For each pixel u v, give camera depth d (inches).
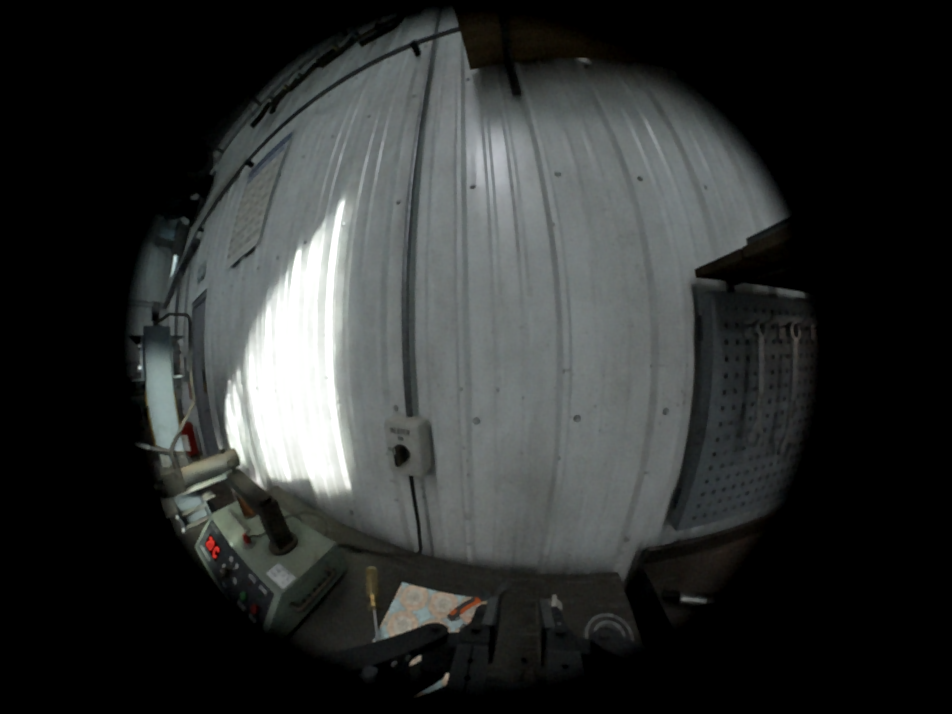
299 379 24.44
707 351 11.69
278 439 26.49
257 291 27.86
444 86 18.03
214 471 18.24
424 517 20.13
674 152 12.10
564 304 15.64
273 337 26.17
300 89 29.49
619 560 14.31
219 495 42.53
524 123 16.01
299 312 24.09
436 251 18.83
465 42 11.92
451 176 18.24
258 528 12.69
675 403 13.98
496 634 2.26
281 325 25.43
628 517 14.69
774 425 8.81
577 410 16.30
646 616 9.67
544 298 16.70
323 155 23.44
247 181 31.53
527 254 16.86
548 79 14.64
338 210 21.45
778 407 8.72
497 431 17.84
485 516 18.53
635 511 14.16
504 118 16.34
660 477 14.23
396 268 19.92
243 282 29.94
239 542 10.06
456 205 17.46
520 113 16.00
